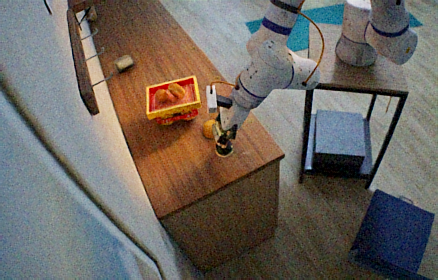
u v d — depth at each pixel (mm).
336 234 1720
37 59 403
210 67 1481
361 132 1820
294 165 2039
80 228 276
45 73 424
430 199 1734
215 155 1179
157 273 524
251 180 1189
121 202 598
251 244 1688
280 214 1849
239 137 1215
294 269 1635
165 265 720
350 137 1809
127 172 896
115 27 1853
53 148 287
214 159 1169
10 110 223
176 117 1266
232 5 3328
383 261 1151
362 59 1303
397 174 1884
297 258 1671
